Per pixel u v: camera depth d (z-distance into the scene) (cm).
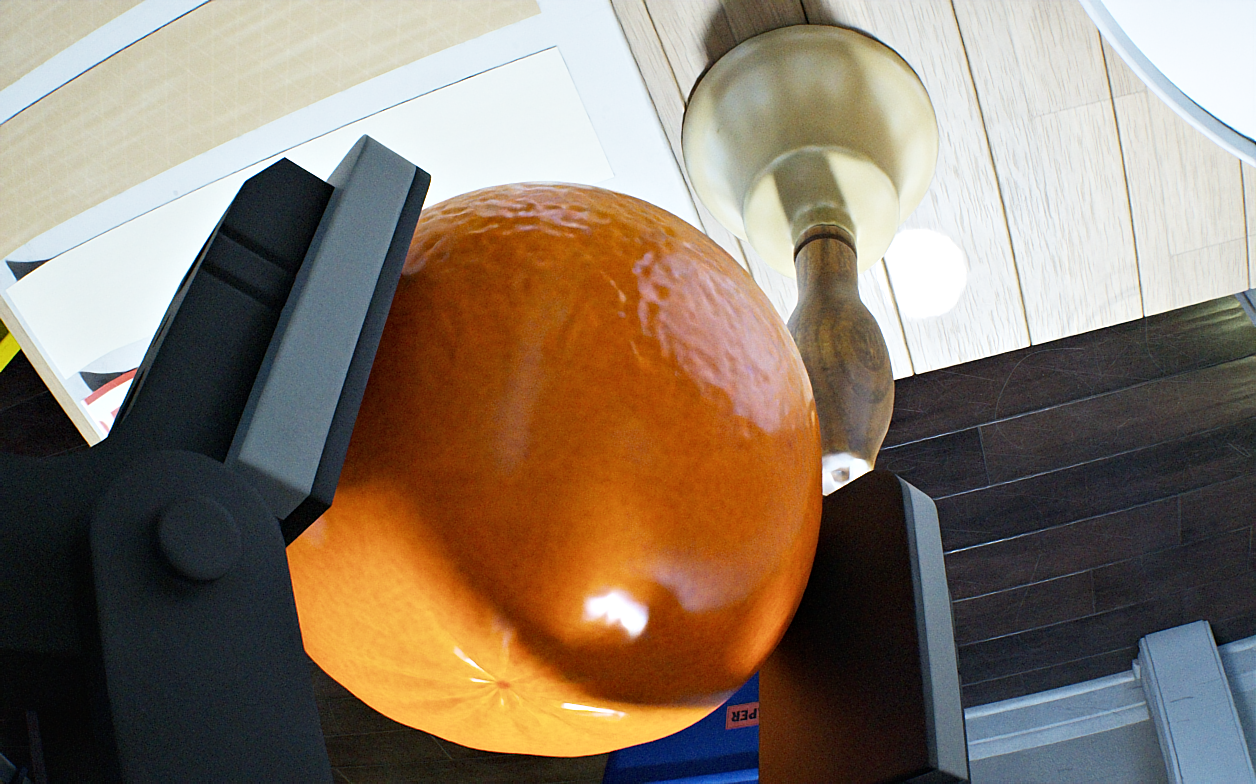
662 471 8.4
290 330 6.8
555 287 9.0
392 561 8.5
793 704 10.8
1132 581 166.2
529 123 32.8
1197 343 136.7
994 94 31.0
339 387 6.8
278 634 5.5
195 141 34.2
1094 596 169.1
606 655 8.9
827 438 20.2
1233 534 157.7
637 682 9.2
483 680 9.3
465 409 8.3
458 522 8.2
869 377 21.1
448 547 8.3
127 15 31.5
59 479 5.5
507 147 33.4
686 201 34.0
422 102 32.7
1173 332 136.2
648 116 32.3
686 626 8.8
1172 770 151.0
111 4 31.1
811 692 10.6
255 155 34.4
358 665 9.5
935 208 33.7
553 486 8.2
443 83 32.3
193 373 6.6
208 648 5.1
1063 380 143.3
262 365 6.9
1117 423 146.7
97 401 41.0
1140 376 141.3
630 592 8.5
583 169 33.6
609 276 9.2
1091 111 30.8
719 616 8.9
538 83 31.9
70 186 35.7
